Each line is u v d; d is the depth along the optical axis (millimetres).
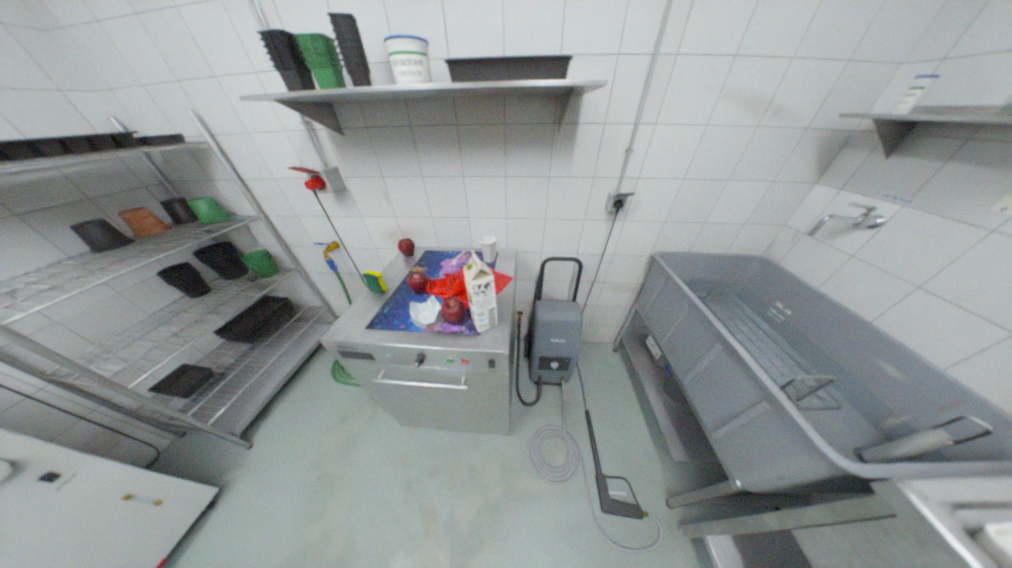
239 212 1199
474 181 1007
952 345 551
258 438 1161
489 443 1154
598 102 797
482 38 715
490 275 580
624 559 817
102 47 772
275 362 1432
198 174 1076
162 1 690
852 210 778
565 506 950
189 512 824
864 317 737
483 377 737
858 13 595
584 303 1427
